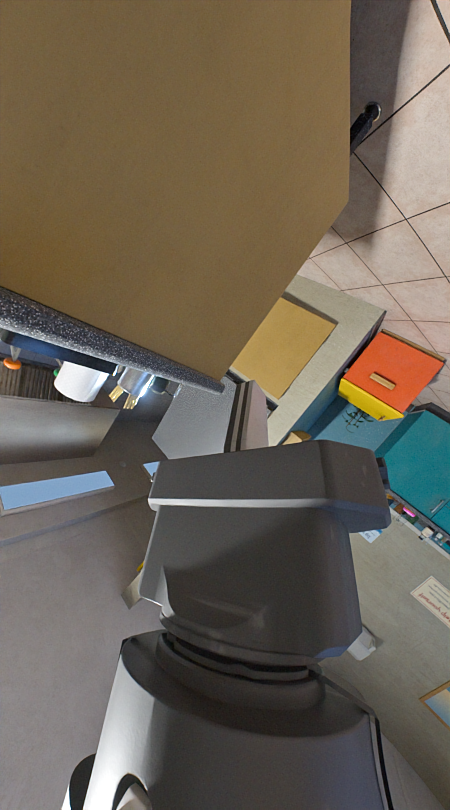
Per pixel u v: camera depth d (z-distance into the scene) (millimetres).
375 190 687
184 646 66
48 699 1126
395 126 495
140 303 351
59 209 216
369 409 1746
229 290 472
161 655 67
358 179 690
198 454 1768
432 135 462
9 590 1492
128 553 2348
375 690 2034
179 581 83
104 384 3594
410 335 1289
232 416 136
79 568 1934
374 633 2158
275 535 74
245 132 288
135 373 544
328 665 2303
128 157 226
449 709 1705
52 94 160
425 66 368
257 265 483
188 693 52
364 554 2345
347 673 2196
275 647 58
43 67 147
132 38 165
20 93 148
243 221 385
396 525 2244
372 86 449
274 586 65
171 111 222
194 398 1812
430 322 1073
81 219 235
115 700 56
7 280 222
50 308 269
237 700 51
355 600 72
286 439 1549
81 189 218
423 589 2024
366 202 747
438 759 1683
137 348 378
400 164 568
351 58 424
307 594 59
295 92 292
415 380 1285
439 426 1821
